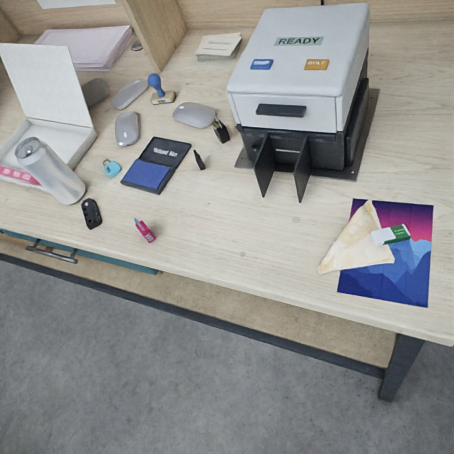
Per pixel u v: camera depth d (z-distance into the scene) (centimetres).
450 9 83.0
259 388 140.7
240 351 149.6
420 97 75.6
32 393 163.7
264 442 131.2
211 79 96.4
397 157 69.7
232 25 105.4
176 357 155.2
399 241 60.6
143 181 81.8
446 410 122.4
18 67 94.9
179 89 97.8
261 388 140.5
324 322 127.3
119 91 100.5
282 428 132.0
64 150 96.7
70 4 119.2
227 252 68.8
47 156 75.5
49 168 76.7
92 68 114.3
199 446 135.9
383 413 126.5
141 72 106.5
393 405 126.9
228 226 71.7
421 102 74.9
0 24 132.5
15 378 169.7
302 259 64.2
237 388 142.7
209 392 144.6
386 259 60.1
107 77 109.8
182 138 87.8
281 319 131.6
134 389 152.9
